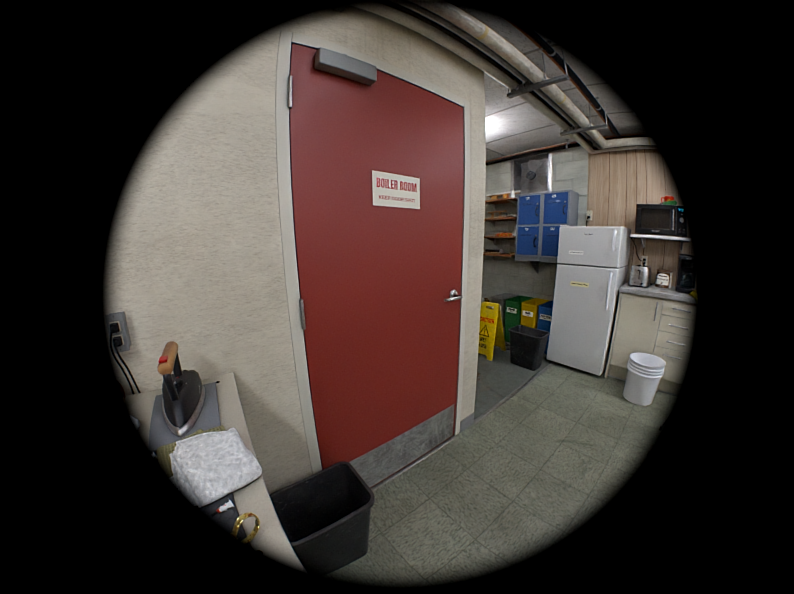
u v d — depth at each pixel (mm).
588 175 2614
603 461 1343
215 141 687
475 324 1636
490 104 2002
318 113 861
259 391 884
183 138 631
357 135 967
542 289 3247
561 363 2555
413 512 1163
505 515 1110
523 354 2577
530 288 3375
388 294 1177
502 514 1118
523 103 1942
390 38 966
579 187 2714
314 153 880
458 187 1356
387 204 1099
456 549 962
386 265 1146
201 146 667
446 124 1238
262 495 381
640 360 1976
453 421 1664
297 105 813
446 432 1635
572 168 2734
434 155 1220
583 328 2346
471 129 1351
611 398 1963
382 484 1330
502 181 3462
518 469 1386
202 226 709
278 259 863
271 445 934
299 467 1020
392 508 1187
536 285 3304
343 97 904
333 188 945
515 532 1011
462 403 1688
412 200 1177
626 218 2393
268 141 779
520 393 2158
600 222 2604
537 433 1667
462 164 1349
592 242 2188
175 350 568
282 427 954
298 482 941
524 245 3060
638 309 2016
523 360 2590
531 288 3364
